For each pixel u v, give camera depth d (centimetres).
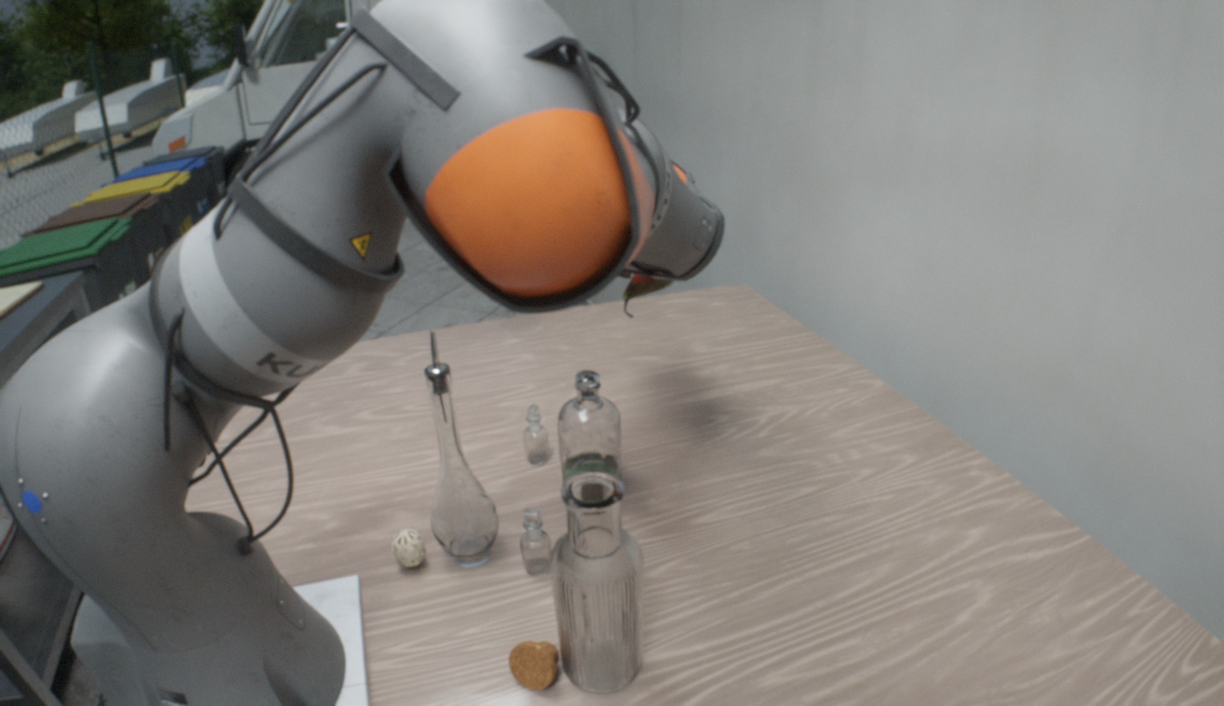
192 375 38.3
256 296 35.5
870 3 119.9
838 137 139.4
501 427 113.6
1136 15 72.6
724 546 87.5
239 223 34.9
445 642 72.2
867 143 131.6
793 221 162.9
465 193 32.6
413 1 33.1
